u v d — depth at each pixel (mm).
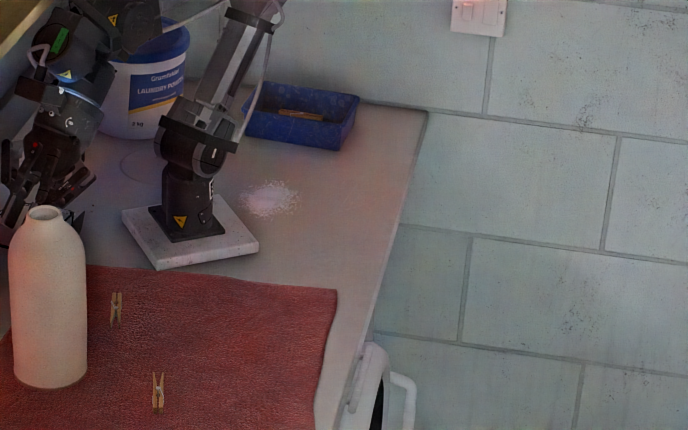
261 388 1986
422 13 2636
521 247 2809
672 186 2706
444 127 2726
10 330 2061
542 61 2640
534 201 2763
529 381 2935
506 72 2660
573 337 2876
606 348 2875
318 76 2721
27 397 1941
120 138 2553
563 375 2917
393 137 2615
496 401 2967
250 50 2220
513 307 2868
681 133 2659
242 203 2394
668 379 2884
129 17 1979
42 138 1986
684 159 2680
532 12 2604
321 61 2707
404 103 2717
